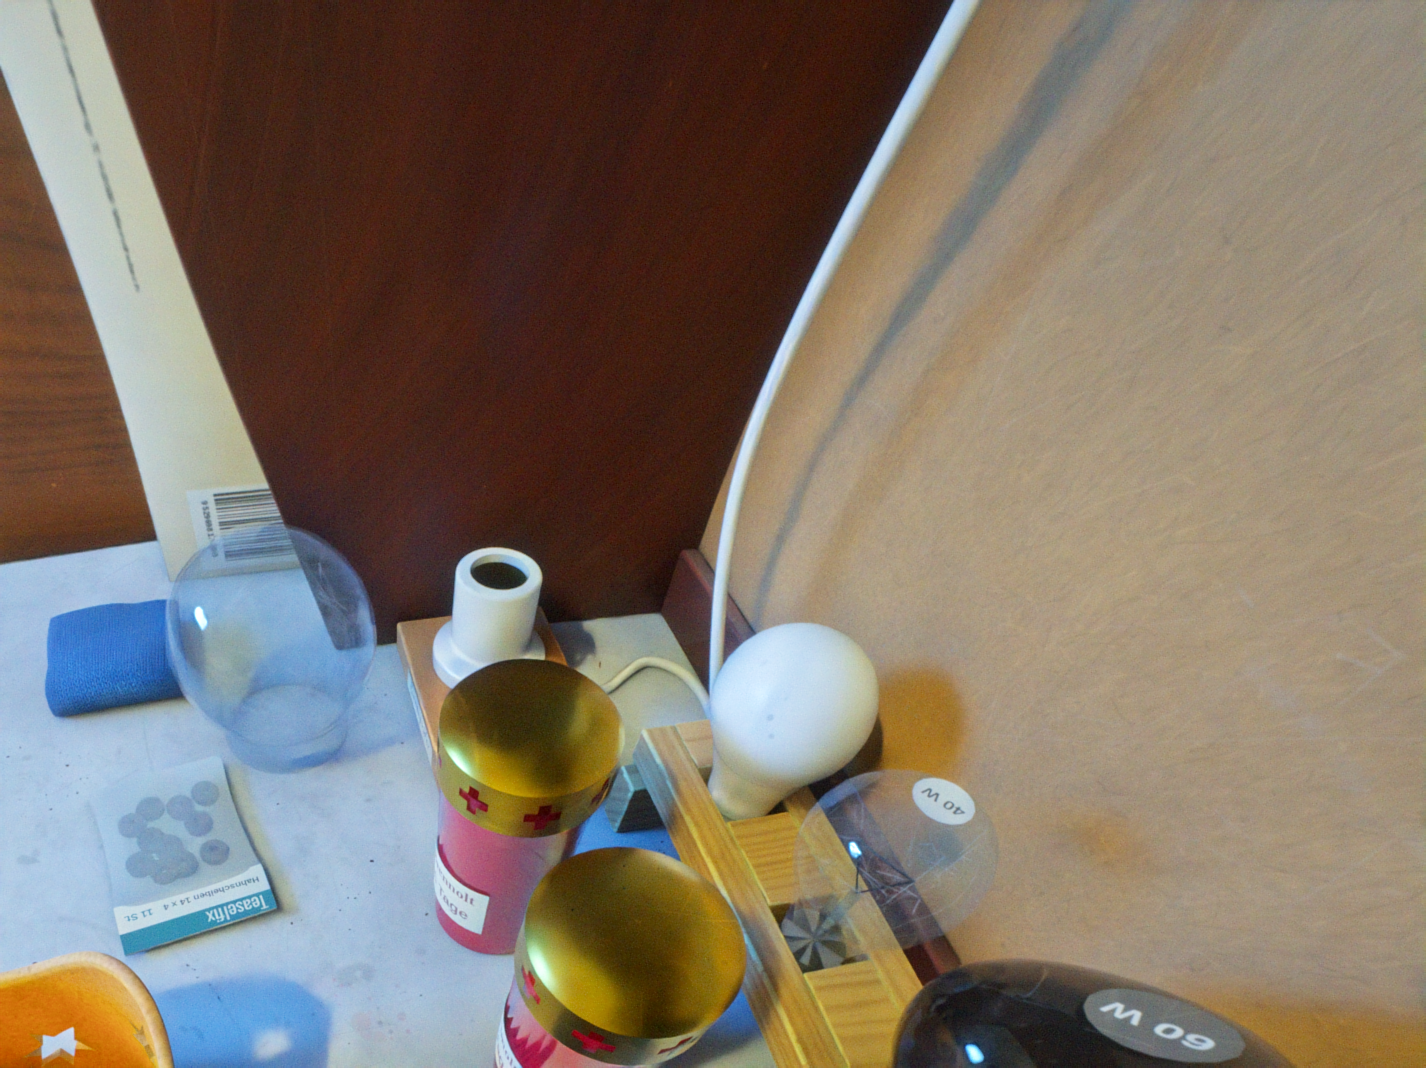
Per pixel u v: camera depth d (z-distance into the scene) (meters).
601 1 0.263
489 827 0.248
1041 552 0.244
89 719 0.403
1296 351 0.218
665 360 0.323
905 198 0.294
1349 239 0.218
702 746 0.327
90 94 0.310
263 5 0.248
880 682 0.299
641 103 0.275
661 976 0.193
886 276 0.295
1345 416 0.212
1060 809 0.242
